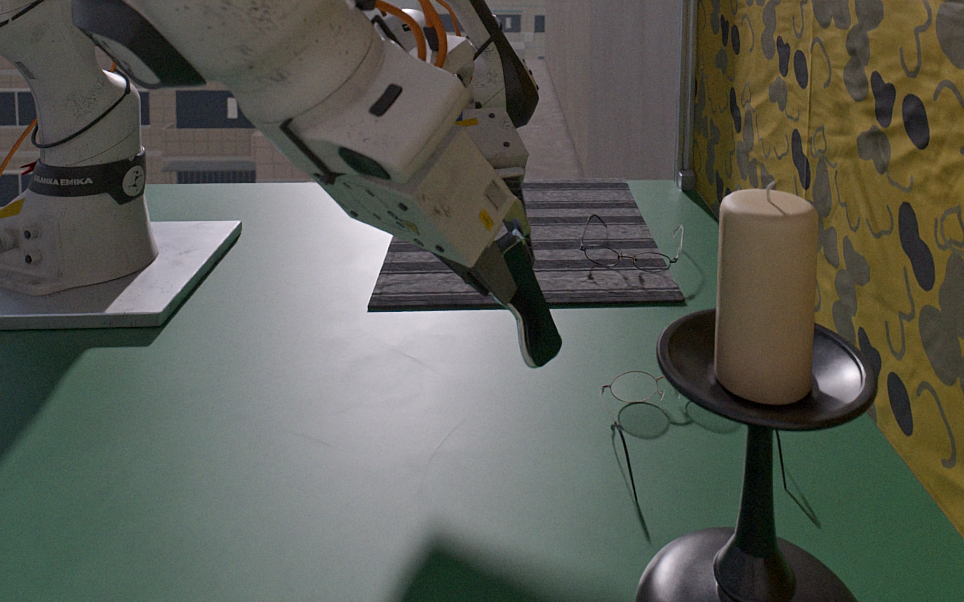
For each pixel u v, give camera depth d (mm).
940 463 608
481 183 481
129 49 412
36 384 751
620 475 638
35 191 928
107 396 734
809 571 526
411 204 448
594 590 526
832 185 807
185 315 889
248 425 694
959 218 586
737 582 486
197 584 526
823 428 424
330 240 1110
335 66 418
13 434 677
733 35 1150
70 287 914
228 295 939
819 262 838
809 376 472
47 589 520
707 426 704
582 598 520
